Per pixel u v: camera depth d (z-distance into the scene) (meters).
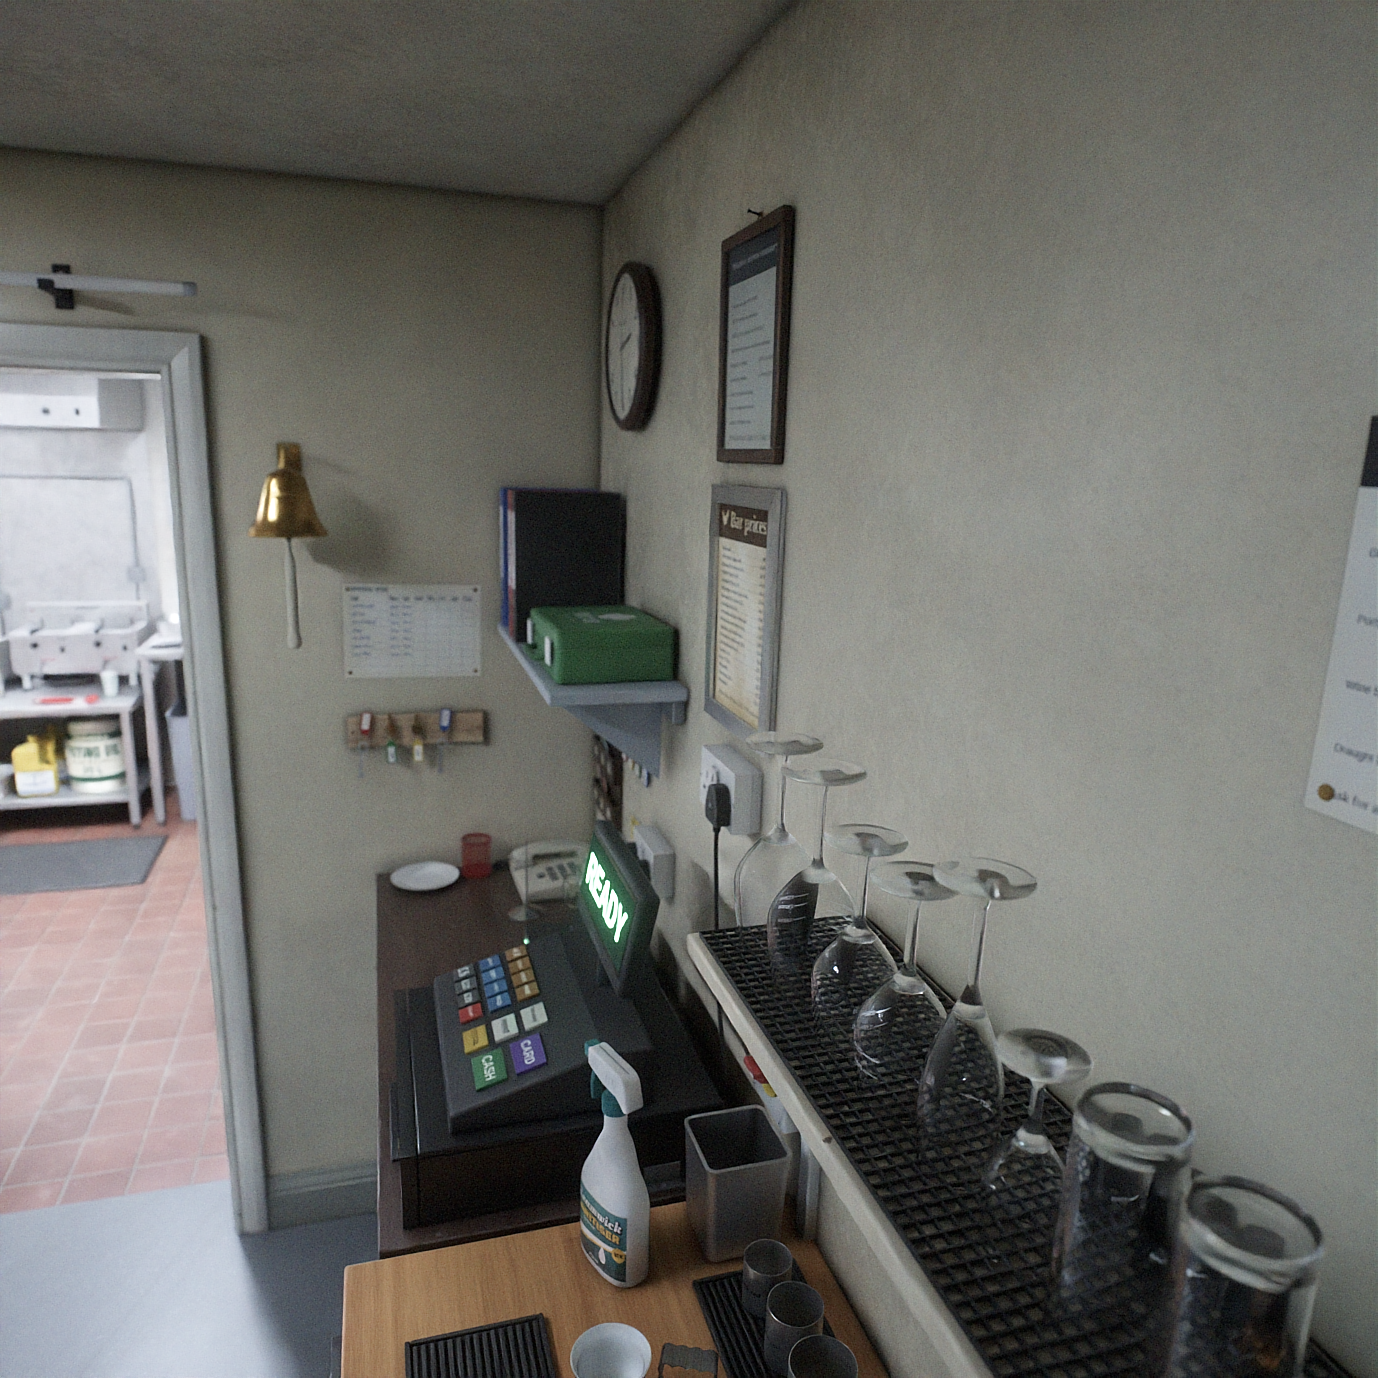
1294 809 0.557
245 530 2.076
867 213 1.008
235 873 2.207
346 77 1.436
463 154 1.797
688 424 1.612
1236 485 0.587
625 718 1.733
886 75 0.960
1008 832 0.819
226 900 2.216
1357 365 0.510
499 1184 1.268
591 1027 1.360
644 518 1.901
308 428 2.068
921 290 0.916
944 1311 0.568
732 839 1.482
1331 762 0.533
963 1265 0.598
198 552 2.042
